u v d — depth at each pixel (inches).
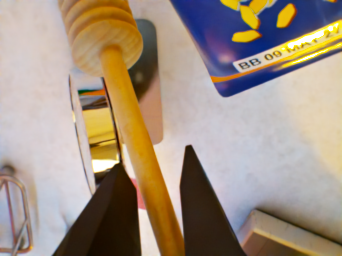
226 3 13.63
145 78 16.40
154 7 15.50
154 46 15.95
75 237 6.80
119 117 8.40
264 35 13.96
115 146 14.06
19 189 18.61
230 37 14.07
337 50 14.81
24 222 18.44
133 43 9.08
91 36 8.85
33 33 16.16
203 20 13.95
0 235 19.54
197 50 15.11
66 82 16.74
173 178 17.86
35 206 18.85
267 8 13.60
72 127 17.39
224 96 15.70
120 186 7.39
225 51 14.33
